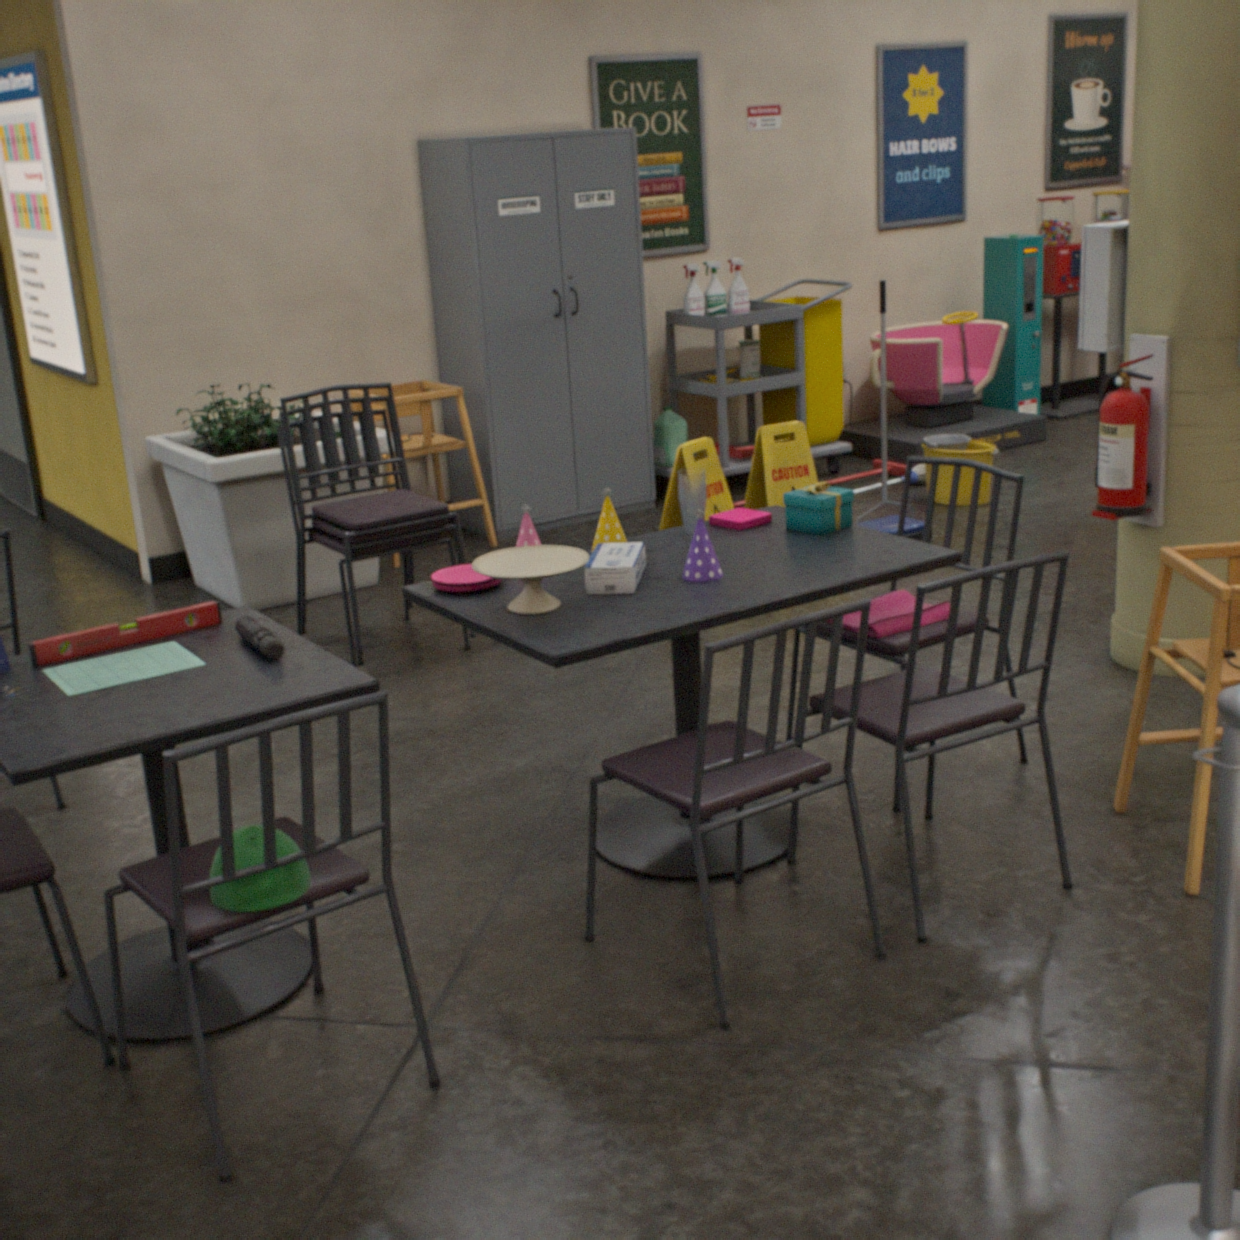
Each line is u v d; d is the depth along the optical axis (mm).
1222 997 2549
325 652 3668
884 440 7002
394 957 3829
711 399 8679
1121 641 5455
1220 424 5080
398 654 6045
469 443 7365
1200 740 3848
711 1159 3022
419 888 4169
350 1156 3098
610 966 3728
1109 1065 3240
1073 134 9692
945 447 7732
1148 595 5322
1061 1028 3376
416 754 5065
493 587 4103
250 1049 3482
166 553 7228
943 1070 3255
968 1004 3485
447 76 7465
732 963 3709
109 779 5018
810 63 8556
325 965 3813
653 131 8110
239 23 6905
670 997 3582
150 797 3627
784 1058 3327
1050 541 7026
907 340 8593
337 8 7120
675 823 4338
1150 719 4988
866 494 8073
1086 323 5387
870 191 8962
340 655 6074
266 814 2975
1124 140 9954
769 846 4239
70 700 3452
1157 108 4907
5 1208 3014
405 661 5960
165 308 6992
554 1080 3300
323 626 6447
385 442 6759
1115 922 3790
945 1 8959
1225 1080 2588
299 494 5929
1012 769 4680
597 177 7491
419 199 7520
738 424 8814
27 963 3913
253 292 7187
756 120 8444
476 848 4379
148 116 6784
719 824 3431
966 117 9200
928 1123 3090
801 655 5762
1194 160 4870
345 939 3929
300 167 7181
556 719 5289
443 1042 3461
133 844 4540
